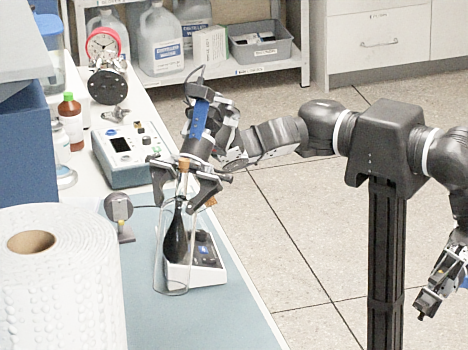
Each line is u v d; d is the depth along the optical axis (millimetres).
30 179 2018
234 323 2704
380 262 2888
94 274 1310
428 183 5153
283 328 4307
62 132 3346
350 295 4468
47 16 3522
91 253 1332
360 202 5036
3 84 1948
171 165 2513
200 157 2507
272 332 2671
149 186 3243
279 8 6273
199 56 5883
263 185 5183
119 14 6136
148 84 5793
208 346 2635
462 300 4418
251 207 5030
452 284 2555
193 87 2475
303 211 4989
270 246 4770
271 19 6118
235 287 2824
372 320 2973
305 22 5863
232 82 6079
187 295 2803
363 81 6019
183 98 5939
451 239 2707
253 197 5099
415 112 2750
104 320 1341
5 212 1413
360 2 5769
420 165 2713
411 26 5885
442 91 5914
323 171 5271
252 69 5895
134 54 6005
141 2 5955
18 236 1372
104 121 3583
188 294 2806
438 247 4725
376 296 2931
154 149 3279
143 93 3739
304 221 4922
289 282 4552
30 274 1300
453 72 6097
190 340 2655
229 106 2552
